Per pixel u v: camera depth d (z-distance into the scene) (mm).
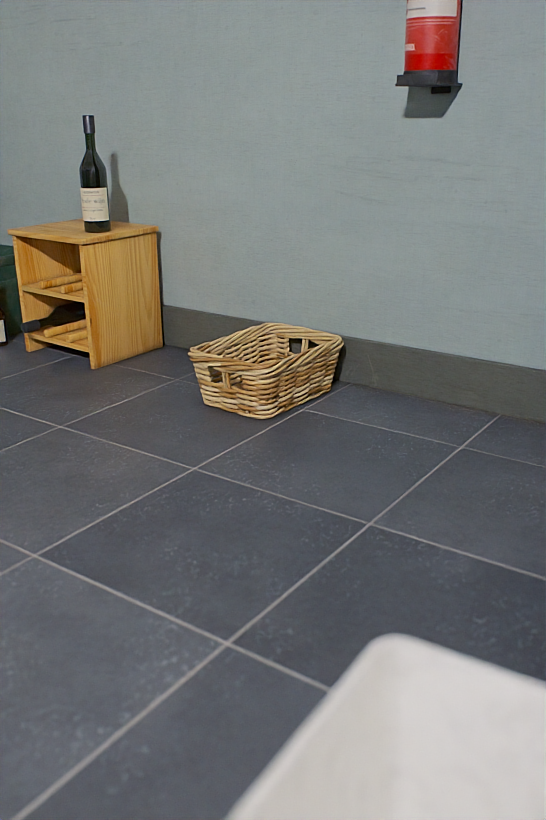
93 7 2235
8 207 2705
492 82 1675
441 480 1546
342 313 2058
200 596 1191
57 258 2390
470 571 1247
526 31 1607
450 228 1822
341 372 2093
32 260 2322
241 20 1976
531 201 1700
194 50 2082
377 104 1836
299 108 1955
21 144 2574
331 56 1866
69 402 1975
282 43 1929
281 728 938
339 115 1899
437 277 1877
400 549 1310
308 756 570
